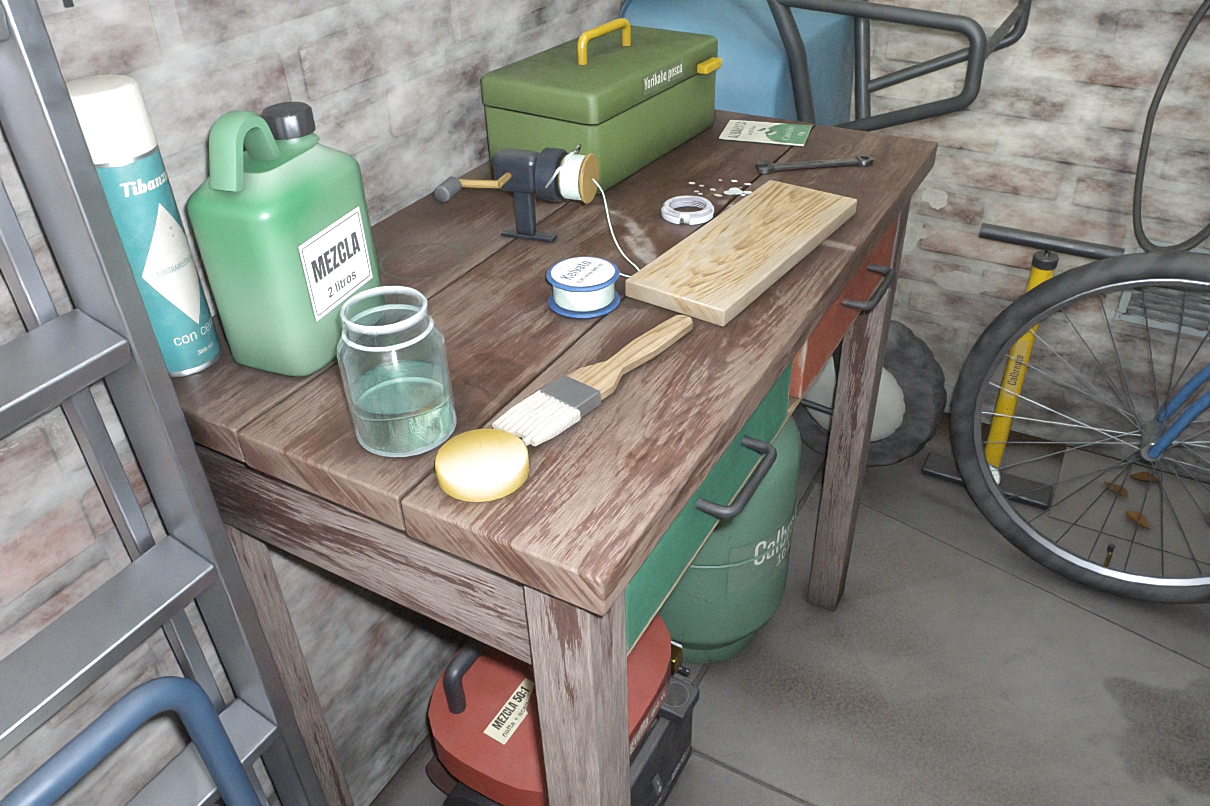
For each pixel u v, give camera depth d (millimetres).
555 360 811
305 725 1092
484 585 712
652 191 1106
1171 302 1778
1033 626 1633
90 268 654
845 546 1581
